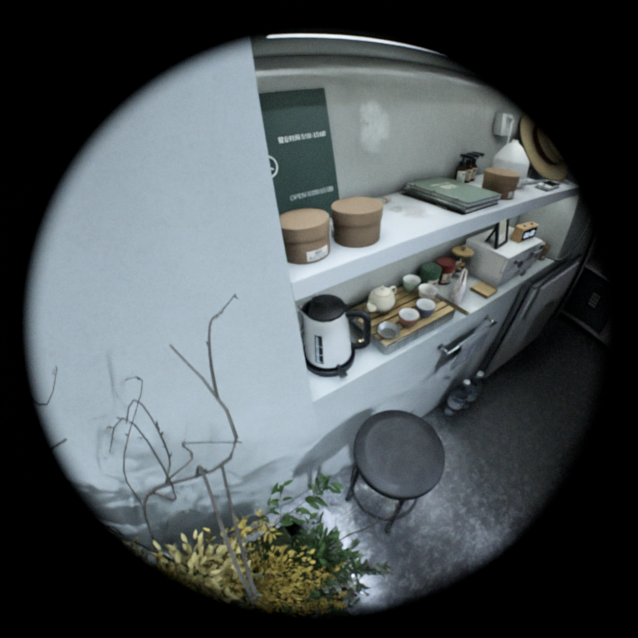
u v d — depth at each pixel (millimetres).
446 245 1095
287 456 882
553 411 1402
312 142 569
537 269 1153
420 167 786
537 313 1360
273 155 544
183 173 289
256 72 448
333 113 570
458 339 1055
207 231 344
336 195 655
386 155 704
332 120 579
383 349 838
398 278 1058
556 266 1278
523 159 729
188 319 405
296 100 511
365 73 541
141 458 530
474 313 986
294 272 486
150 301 357
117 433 457
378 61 532
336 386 780
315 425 846
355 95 565
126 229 291
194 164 290
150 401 457
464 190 697
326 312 696
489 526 1034
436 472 733
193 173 295
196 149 281
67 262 272
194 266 362
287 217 501
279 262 429
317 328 705
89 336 336
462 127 767
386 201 727
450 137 770
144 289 343
